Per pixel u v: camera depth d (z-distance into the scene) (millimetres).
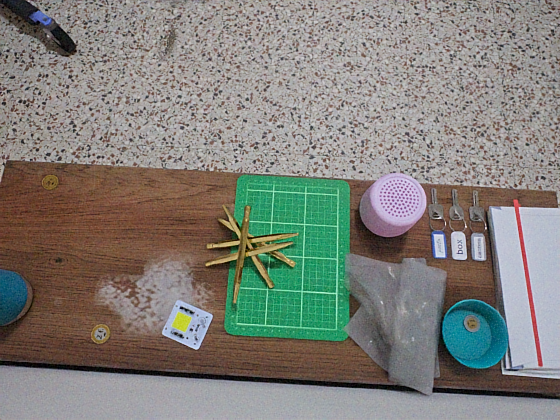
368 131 1509
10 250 563
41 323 535
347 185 591
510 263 545
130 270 556
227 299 543
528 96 1560
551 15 1674
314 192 588
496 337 522
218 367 521
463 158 1481
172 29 1634
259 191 587
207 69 1581
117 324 535
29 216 577
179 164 1464
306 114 1527
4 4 1545
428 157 1481
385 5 1679
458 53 1614
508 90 1566
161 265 559
